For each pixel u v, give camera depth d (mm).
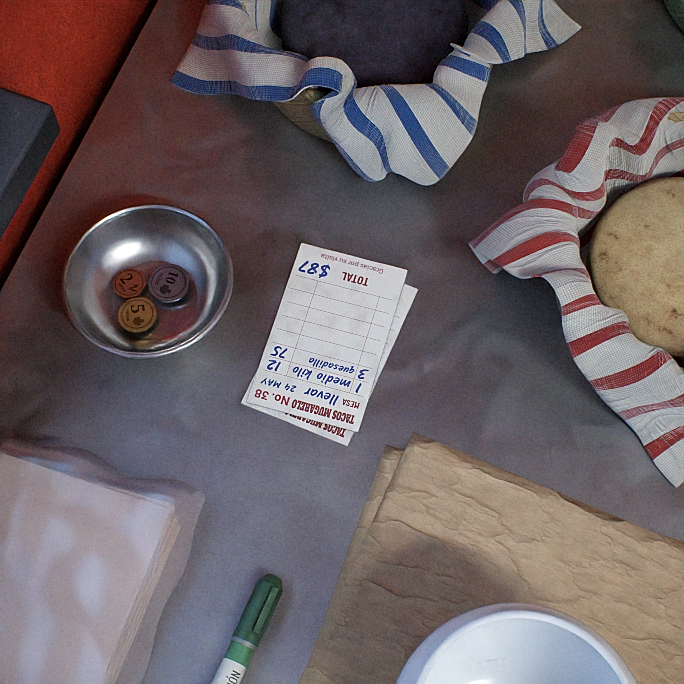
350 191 925
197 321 881
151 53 973
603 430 853
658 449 844
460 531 827
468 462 845
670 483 838
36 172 813
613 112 869
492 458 847
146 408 864
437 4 943
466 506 834
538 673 779
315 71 855
